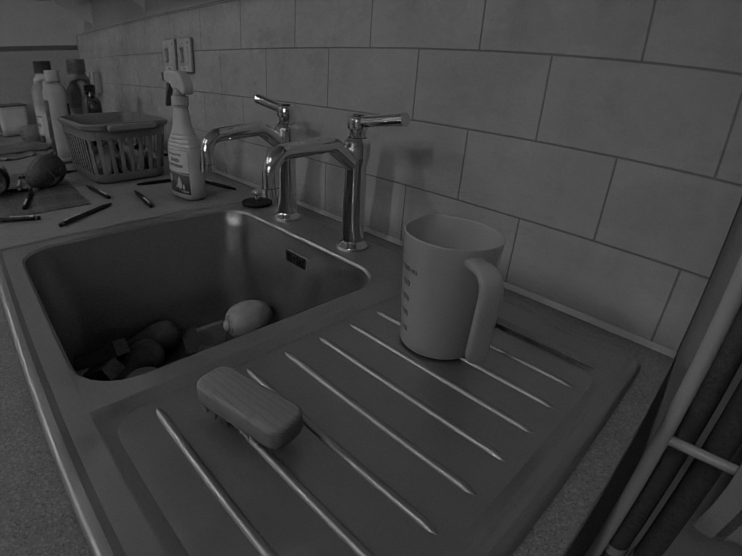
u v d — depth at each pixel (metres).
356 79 0.693
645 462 0.419
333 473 0.311
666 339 0.470
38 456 0.291
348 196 0.645
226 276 0.880
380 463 0.322
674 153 0.414
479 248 0.460
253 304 0.797
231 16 0.890
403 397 0.391
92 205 0.825
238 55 0.911
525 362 0.447
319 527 0.271
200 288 0.850
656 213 0.443
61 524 0.247
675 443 0.395
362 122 0.594
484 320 0.370
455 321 0.417
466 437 0.350
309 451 0.328
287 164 0.746
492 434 0.355
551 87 0.483
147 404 0.358
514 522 0.272
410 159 0.663
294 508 0.282
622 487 0.568
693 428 0.442
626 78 0.425
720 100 0.371
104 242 0.691
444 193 0.637
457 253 0.380
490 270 0.363
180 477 0.296
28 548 0.229
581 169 0.488
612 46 0.424
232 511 0.273
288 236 0.740
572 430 0.354
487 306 0.363
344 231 0.673
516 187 0.553
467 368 0.436
